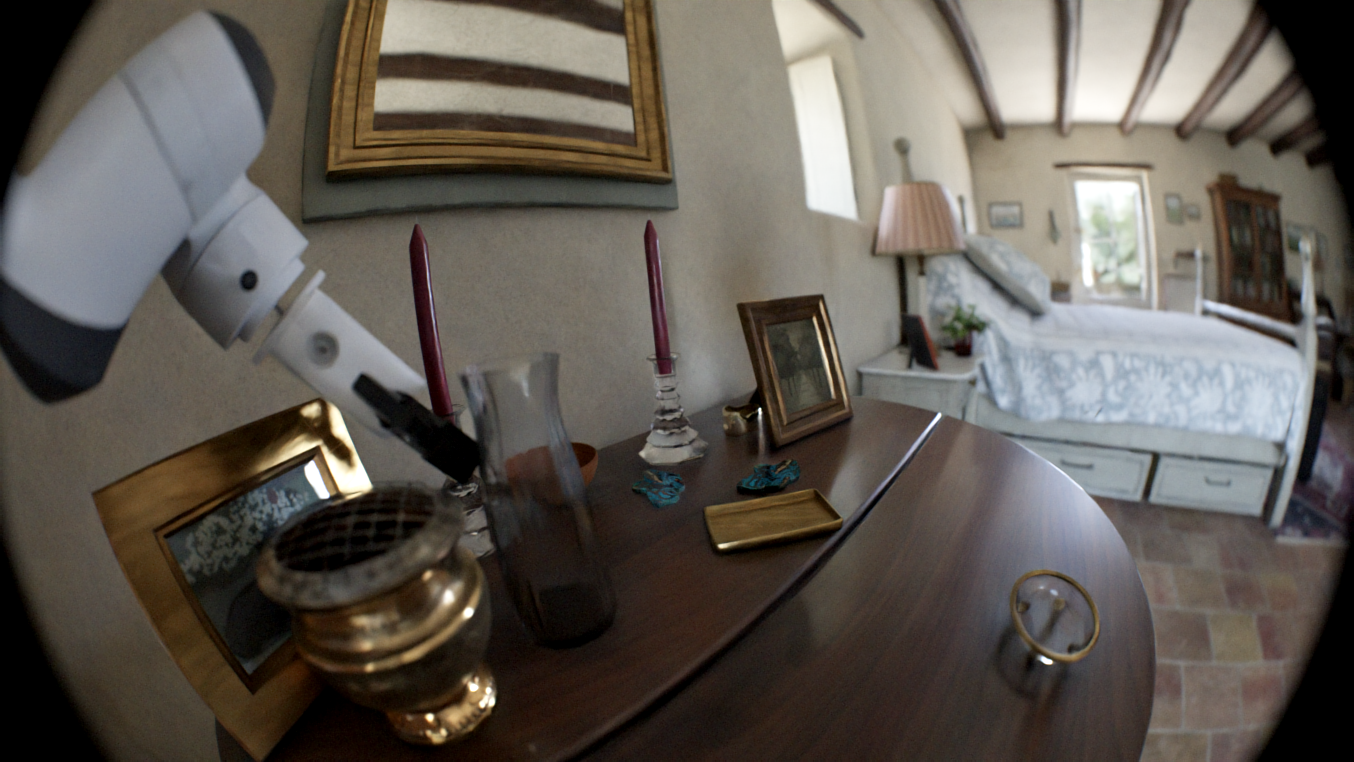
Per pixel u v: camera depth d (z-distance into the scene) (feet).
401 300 1.587
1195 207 5.922
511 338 1.973
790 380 2.073
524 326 2.014
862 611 0.866
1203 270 4.125
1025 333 4.521
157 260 0.243
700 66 2.665
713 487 1.647
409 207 1.481
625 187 2.229
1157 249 7.758
